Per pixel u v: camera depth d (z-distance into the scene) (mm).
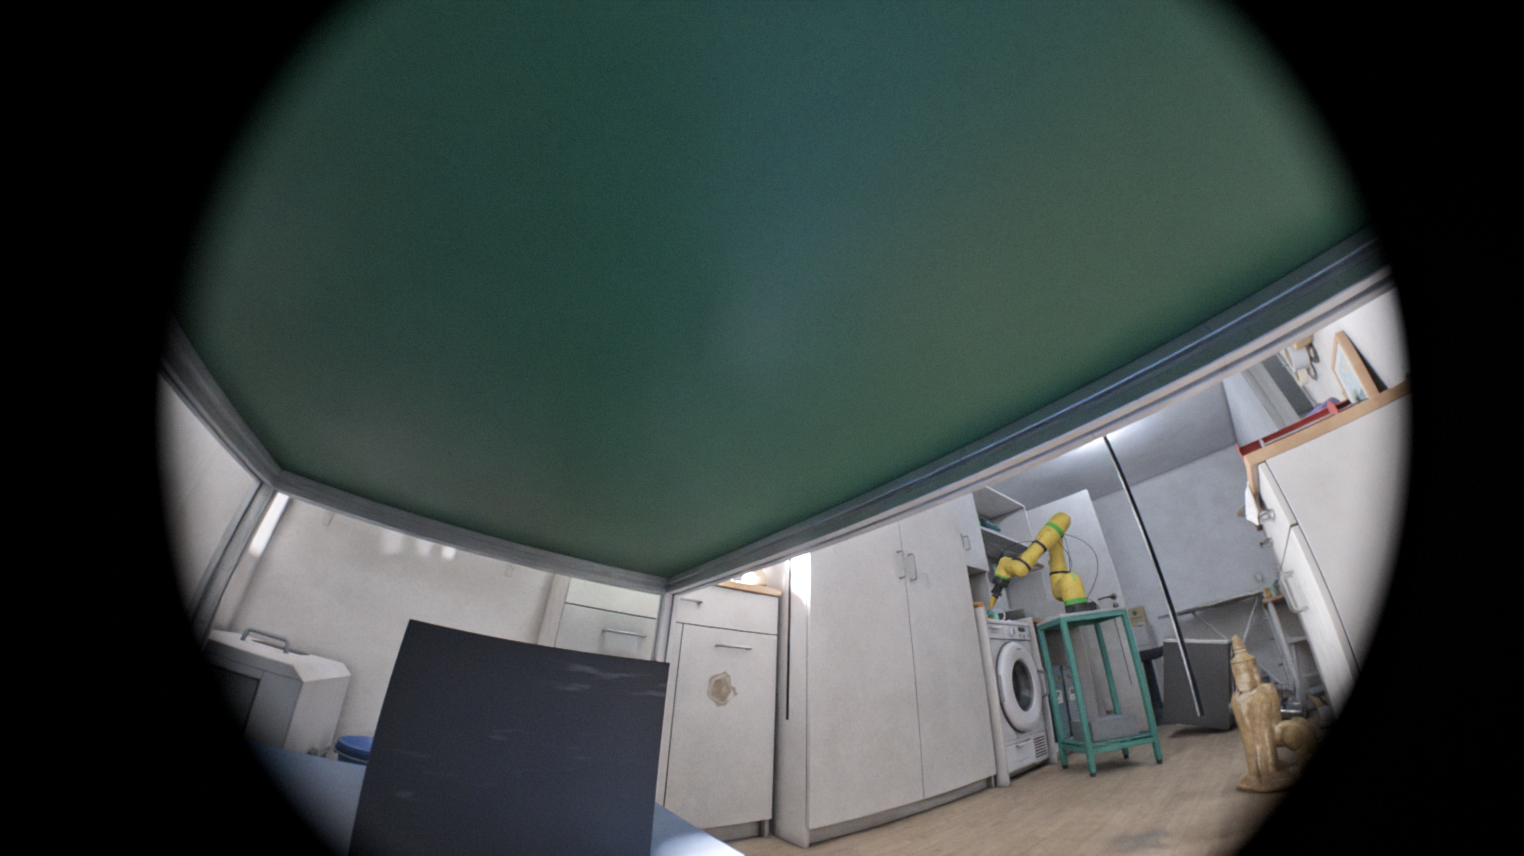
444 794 337
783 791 1212
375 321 355
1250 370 1889
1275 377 2565
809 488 643
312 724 677
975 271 312
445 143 225
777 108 222
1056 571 2364
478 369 420
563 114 219
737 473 607
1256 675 1009
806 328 371
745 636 1448
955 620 1976
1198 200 238
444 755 358
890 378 424
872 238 294
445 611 1227
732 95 215
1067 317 344
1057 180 245
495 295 337
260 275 292
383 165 230
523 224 282
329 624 984
